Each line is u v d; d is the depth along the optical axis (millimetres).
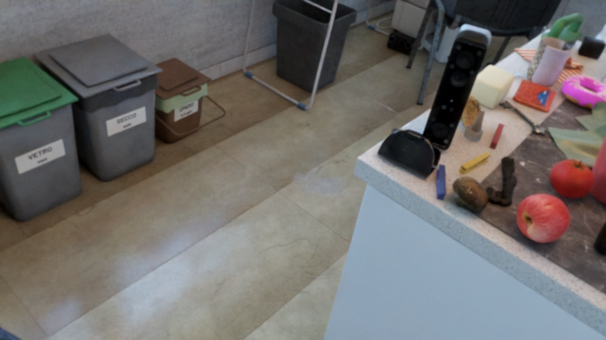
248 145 2275
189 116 2193
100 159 1891
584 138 942
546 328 711
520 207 708
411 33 3323
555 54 1042
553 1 2306
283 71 2728
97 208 1868
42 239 1726
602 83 1062
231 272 1725
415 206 779
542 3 2308
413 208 783
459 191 725
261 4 2659
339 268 1800
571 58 1138
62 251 1699
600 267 691
